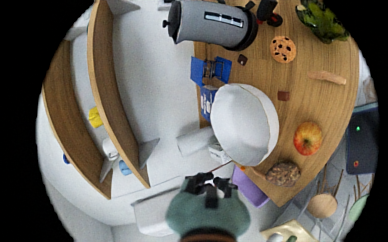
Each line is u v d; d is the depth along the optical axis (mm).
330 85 100
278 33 147
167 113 525
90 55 94
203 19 146
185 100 543
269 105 214
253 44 228
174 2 106
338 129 106
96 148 351
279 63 194
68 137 145
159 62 380
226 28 178
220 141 438
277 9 96
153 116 491
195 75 364
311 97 155
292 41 129
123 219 704
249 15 163
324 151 148
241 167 470
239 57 287
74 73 138
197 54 430
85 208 348
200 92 522
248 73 298
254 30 185
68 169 224
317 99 142
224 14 145
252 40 217
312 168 184
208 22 155
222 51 349
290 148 247
